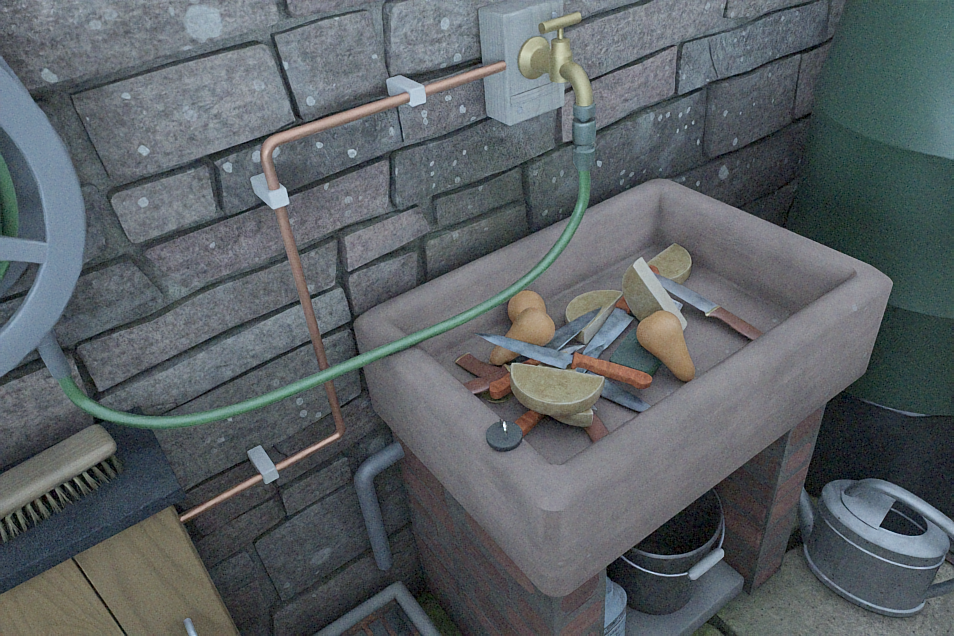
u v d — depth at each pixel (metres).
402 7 0.982
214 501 1.104
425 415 1.041
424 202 1.188
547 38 1.071
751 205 1.734
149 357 1.008
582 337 1.233
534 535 0.892
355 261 1.125
